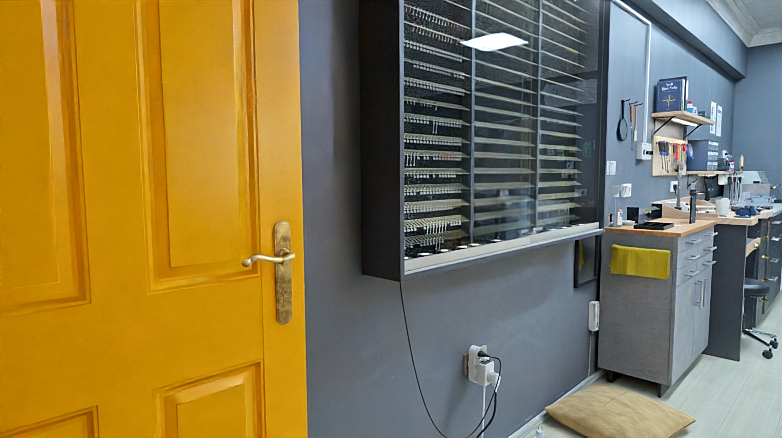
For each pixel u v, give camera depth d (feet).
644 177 10.940
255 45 3.386
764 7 14.658
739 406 8.240
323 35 4.316
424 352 5.595
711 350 10.509
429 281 5.589
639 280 8.675
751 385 9.049
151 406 3.053
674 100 10.761
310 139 4.277
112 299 2.867
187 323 3.177
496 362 6.757
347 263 4.669
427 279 5.561
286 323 3.671
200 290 3.223
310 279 4.361
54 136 2.646
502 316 6.806
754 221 9.972
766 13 15.212
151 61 2.964
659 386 8.560
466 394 6.264
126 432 2.963
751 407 8.202
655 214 10.919
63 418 2.740
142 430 3.025
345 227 4.626
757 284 10.562
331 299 4.550
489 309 6.551
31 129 2.563
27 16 2.524
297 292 3.739
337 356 4.643
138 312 2.969
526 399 7.457
